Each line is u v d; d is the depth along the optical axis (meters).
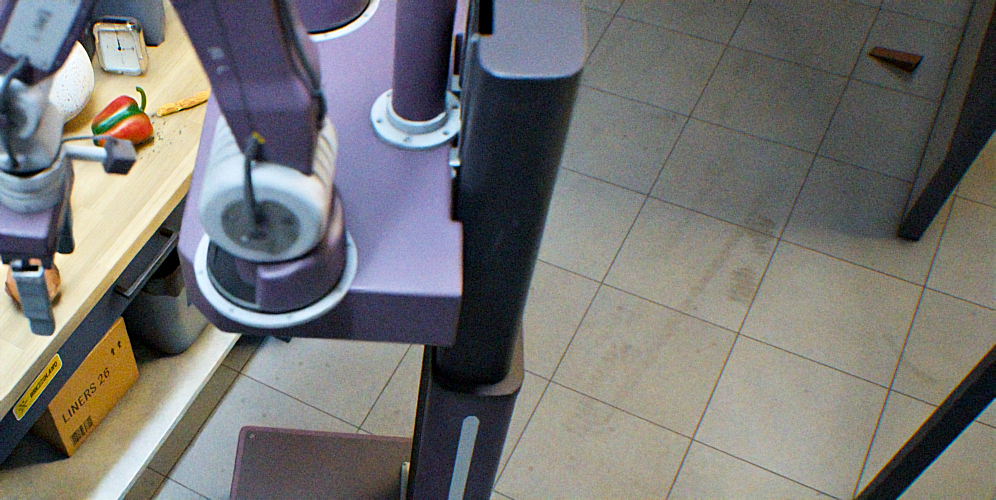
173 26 1.737
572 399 2.190
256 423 2.241
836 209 2.394
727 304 2.281
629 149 2.566
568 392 2.201
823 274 2.298
